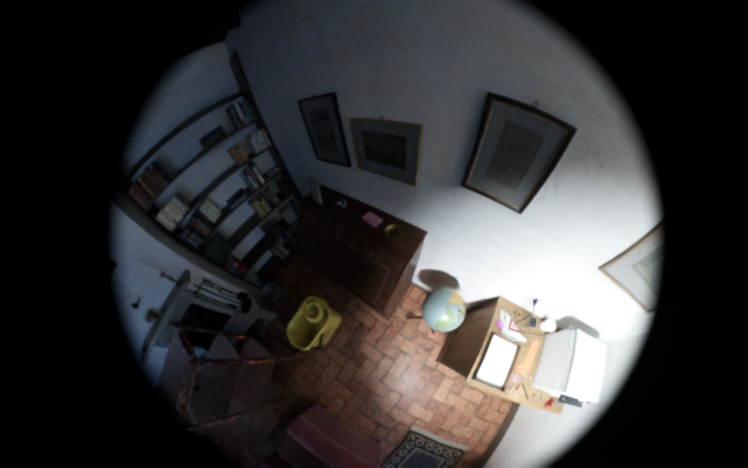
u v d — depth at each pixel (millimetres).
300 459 430
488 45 162
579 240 326
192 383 243
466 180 498
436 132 446
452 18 142
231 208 1104
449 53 227
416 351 1348
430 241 939
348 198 1096
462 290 1149
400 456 671
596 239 268
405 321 1537
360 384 1171
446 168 531
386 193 850
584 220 280
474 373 623
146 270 363
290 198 1894
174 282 572
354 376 1220
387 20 198
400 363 1287
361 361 1312
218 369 536
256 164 1280
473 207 581
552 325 610
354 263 933
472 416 859
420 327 1488
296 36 292
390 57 302
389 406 1029
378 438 815
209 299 937
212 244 1000
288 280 1862
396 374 1223
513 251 587
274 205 1534
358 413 986
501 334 730
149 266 368
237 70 518
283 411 915
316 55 364
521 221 471
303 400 1029
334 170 967
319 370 1244
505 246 602
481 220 599
